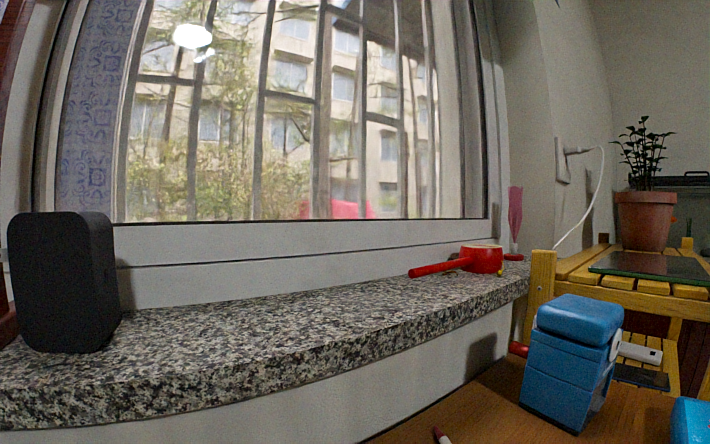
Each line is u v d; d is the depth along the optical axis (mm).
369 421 226
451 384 297
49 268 103
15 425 60
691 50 730
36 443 76
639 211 475
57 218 105
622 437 156
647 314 814
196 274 227
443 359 282
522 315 402
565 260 418
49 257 103
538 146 491
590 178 688
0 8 184
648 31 887
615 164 1132
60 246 107
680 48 774
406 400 252
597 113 820
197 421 141
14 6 74
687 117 824
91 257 117
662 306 216
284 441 177
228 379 133
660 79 901
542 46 457
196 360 134
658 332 767
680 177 789
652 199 443
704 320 174
